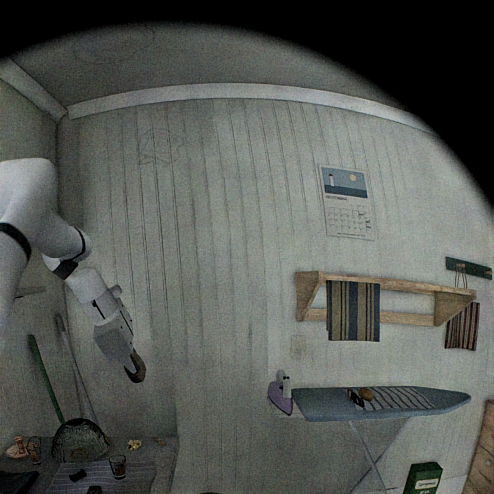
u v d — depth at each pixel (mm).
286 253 1476
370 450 1750
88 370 1811
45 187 316
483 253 1212
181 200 1454
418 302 1427
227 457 1877
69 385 1745
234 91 1168
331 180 1293
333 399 1456
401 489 1797
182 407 1812
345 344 1579
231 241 1496
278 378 1565
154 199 1467
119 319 742
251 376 1707
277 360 1661
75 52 770
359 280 1137
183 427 1850
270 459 1848
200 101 1233
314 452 1800
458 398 1288
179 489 1988
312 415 1310
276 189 1369
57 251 533
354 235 1376
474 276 1283
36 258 1354
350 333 1459
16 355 1236
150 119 1304
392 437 1703
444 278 1343
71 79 988
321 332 1580
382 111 1037
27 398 1319
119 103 1265
